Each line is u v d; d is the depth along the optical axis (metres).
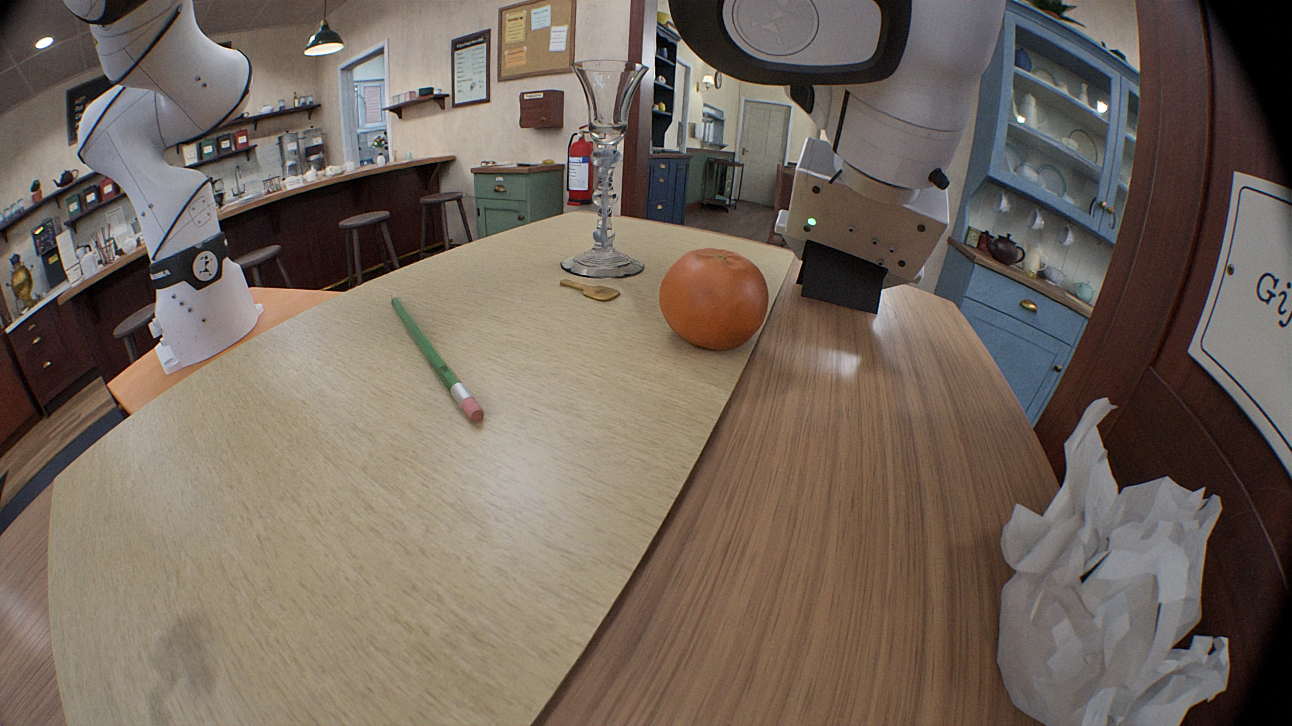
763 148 6.546
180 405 0.160
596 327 0.245
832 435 0.174
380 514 0.124
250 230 1.685
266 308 0.466
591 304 0.273
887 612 0.100
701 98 4.590
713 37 0.133
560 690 0.086
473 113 2.394
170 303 0.293
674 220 3.814
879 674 0.083
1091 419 0.065
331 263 2.293
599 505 0.135
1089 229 0.821
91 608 0.051
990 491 0.138
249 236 1.694
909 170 0.169
